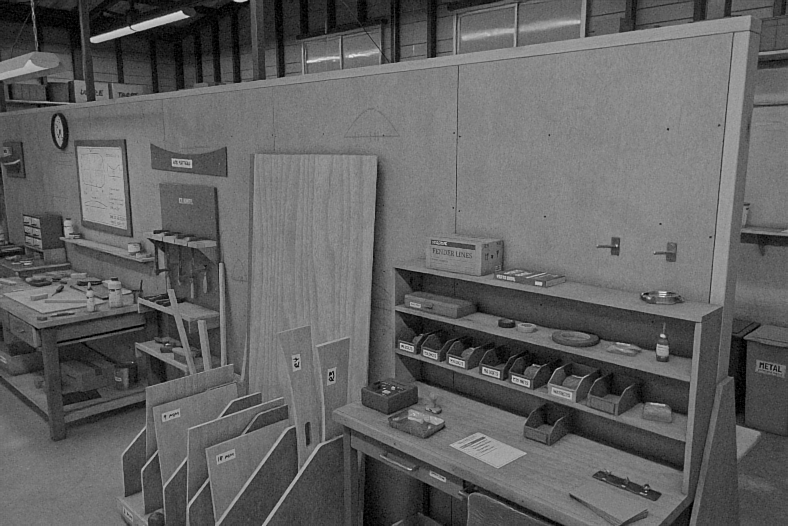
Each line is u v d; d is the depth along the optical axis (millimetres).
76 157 5215
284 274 3184
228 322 3882
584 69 2082
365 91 2803
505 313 2425
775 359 4112
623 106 2007
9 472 3710
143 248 4587
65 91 8535
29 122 5947
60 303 4332
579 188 2147
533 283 2139
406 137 2667
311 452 2807
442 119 2520
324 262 2960
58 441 4096
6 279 5186
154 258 4432
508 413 2410
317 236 2987
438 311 2454
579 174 2140
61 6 8344
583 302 2189
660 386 2037
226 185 3702
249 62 8709
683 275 1943
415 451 2140
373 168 2702
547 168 2222
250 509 2643
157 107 4169
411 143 2651
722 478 2011
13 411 4566
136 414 4503
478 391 2567
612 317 2122
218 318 3894
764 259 4496
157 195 4329
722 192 1837
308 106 3090
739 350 4288
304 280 3073
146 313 4426
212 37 9111
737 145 1795
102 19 8167
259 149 3424
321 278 2982
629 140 2007
